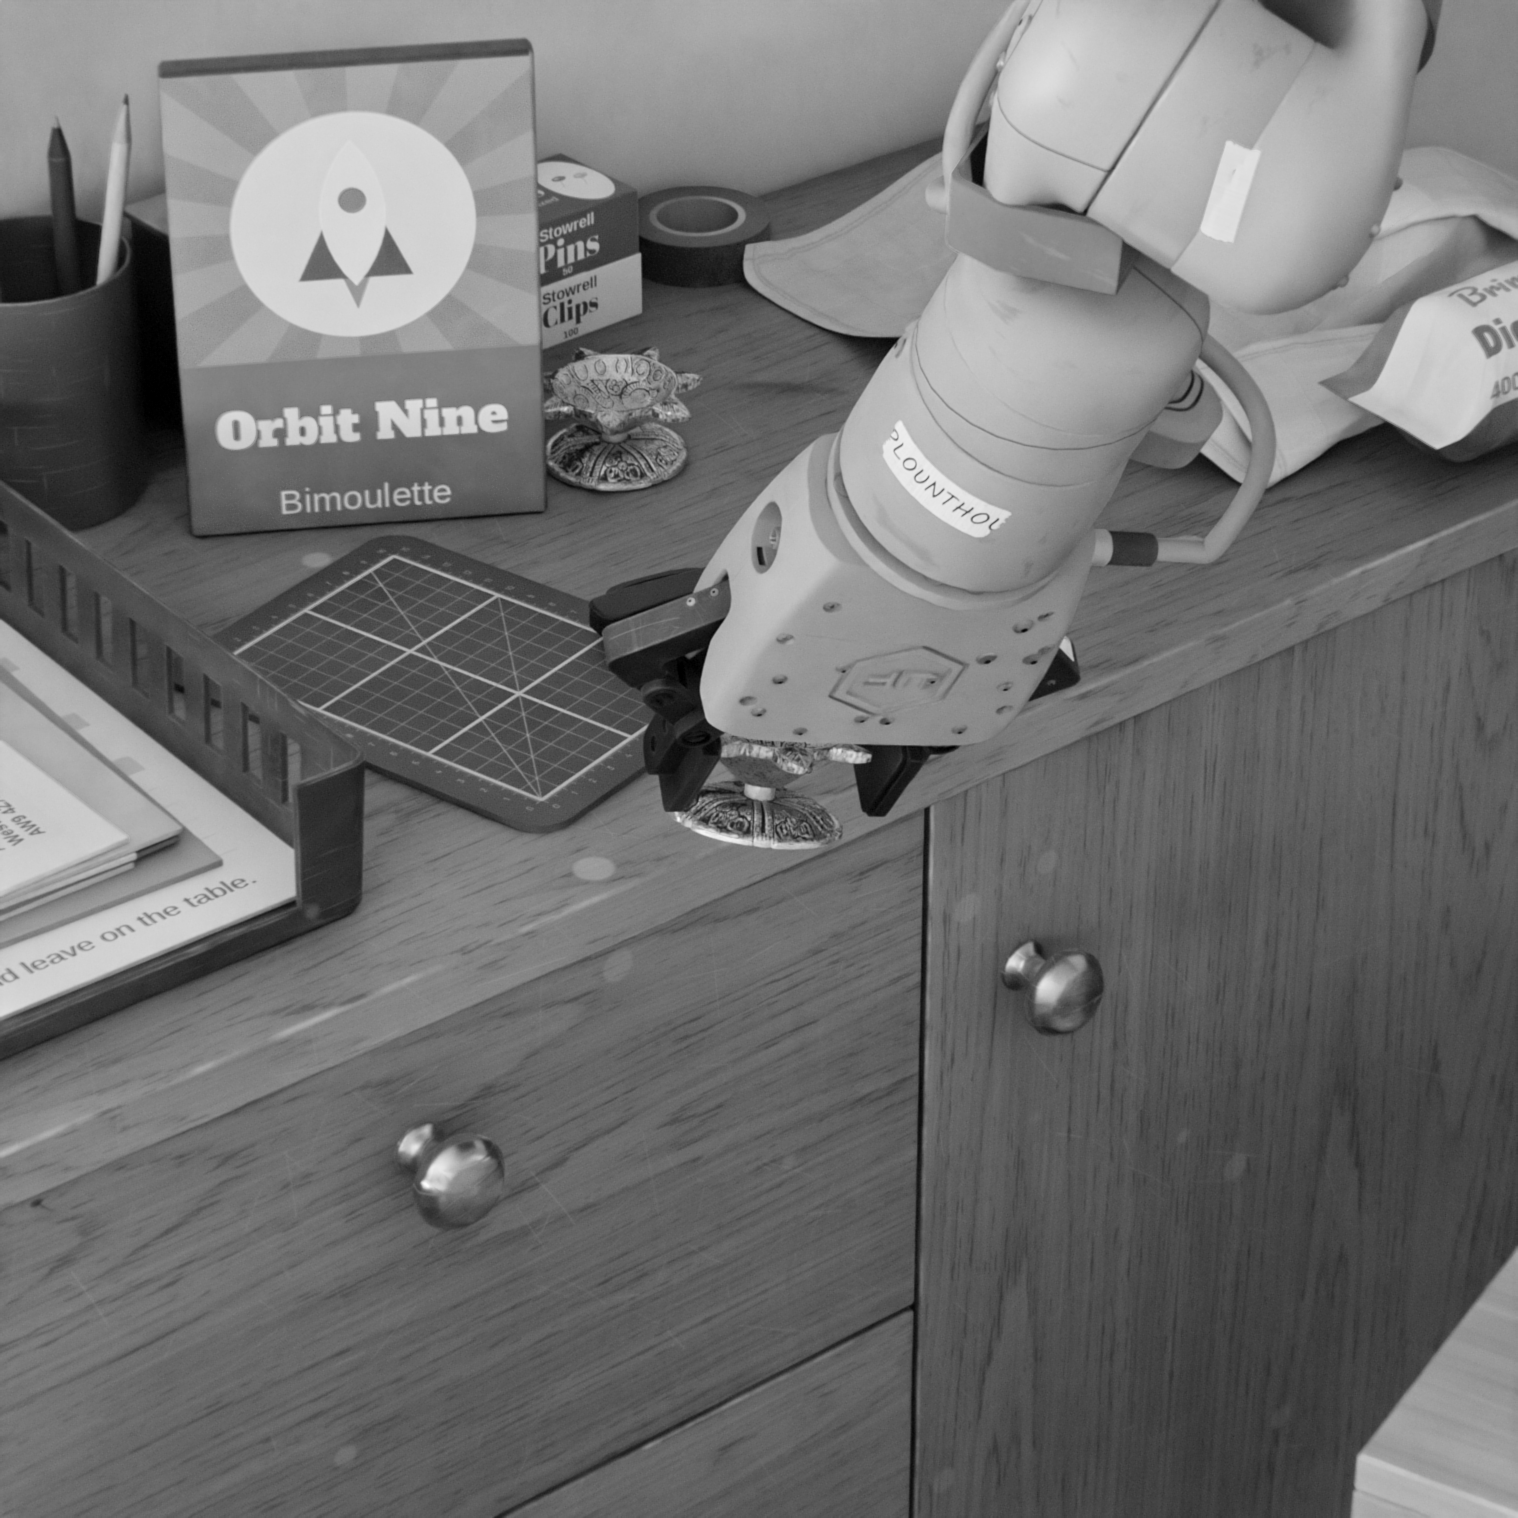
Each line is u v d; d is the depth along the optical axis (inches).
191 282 62.37
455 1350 58.62
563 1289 59.52
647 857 57.20
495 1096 57.08
